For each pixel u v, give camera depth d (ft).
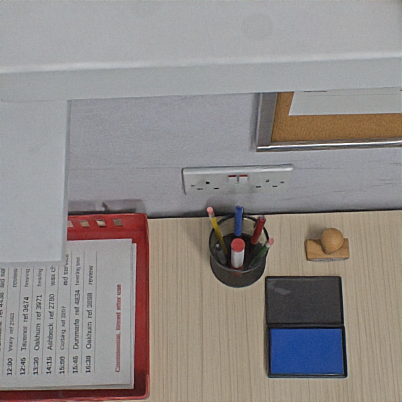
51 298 3.587
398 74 0.771
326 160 3.219
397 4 0.754
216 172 3.235
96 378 3.456
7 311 3.572
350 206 3.795
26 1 0.768
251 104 2.707
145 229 3.496
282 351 3.455
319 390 3.437
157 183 3.421
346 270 3.619
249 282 3.556
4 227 1.938
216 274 3.621
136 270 3.636
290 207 3.784
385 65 0.753
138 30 0.753
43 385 3.453
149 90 0.789
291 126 2.809
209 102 2.684
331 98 2.600
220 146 3.050
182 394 3.449
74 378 3.459
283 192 3.576
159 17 0.757
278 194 3.601
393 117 2.760
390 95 2.591
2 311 3.573
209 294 3.600
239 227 3.420
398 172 3.373
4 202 1.961
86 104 2.673
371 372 3.457
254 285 3.608
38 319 3.555
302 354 3.448
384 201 3.737
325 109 2.679
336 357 3.439
